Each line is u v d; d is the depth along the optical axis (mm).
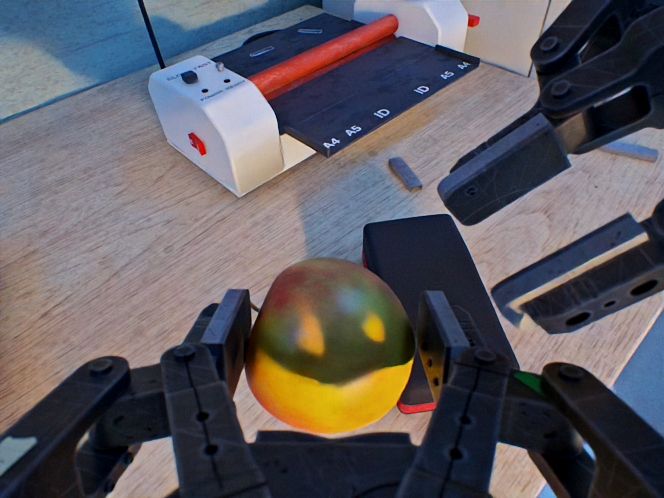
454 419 83
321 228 403
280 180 454
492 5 589
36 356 328
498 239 382
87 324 345
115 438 107
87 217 431
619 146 451
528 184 143
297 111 449
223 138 385
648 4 140
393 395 141
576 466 104
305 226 406
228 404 87
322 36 572
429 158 465
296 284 140
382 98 457
